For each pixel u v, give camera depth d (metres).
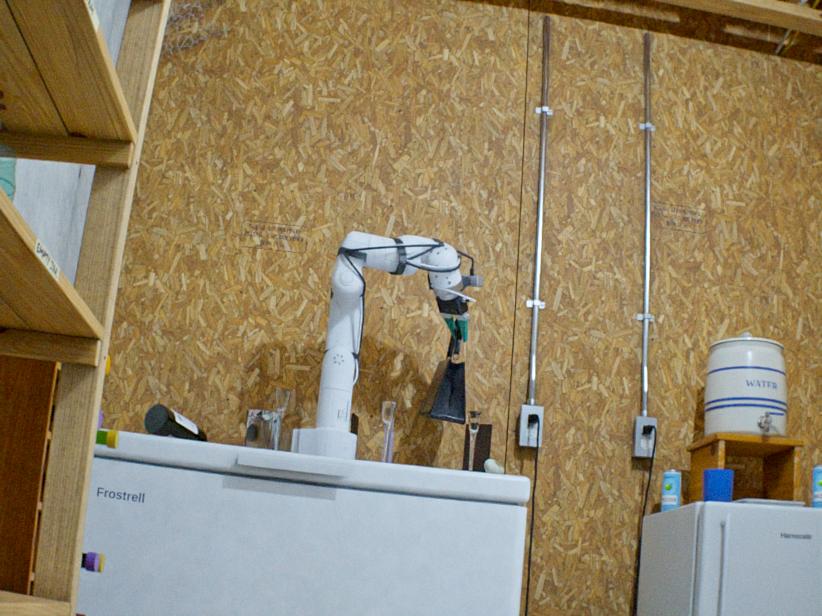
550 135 3.141
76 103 1.468
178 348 2.890
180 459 2.209
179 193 3.001
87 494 1.497
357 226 3.019
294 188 3.032
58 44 1.297
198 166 3.026
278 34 3.153
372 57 3.157
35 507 1.525
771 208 3.148
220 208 3.000
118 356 2.870
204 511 2.190
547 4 3.257
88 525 2.160
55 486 1.470
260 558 2.175
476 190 3.076
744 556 2.318
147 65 1.645
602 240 3.071
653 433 2.890
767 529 2.338
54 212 2.381
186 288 2.934
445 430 2.895
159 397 2.852
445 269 2.575
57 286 1.251
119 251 1.574
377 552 2.199
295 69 3.127
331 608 2.161
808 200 3.168
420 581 2.190
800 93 3.265
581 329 2.998
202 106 3.074
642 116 3.185
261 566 2.171
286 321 2.934
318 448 2.428
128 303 2.909
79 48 1.305
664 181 3.136
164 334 2.897
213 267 2.955
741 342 2.721
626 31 3.258
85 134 1.575
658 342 3.008
